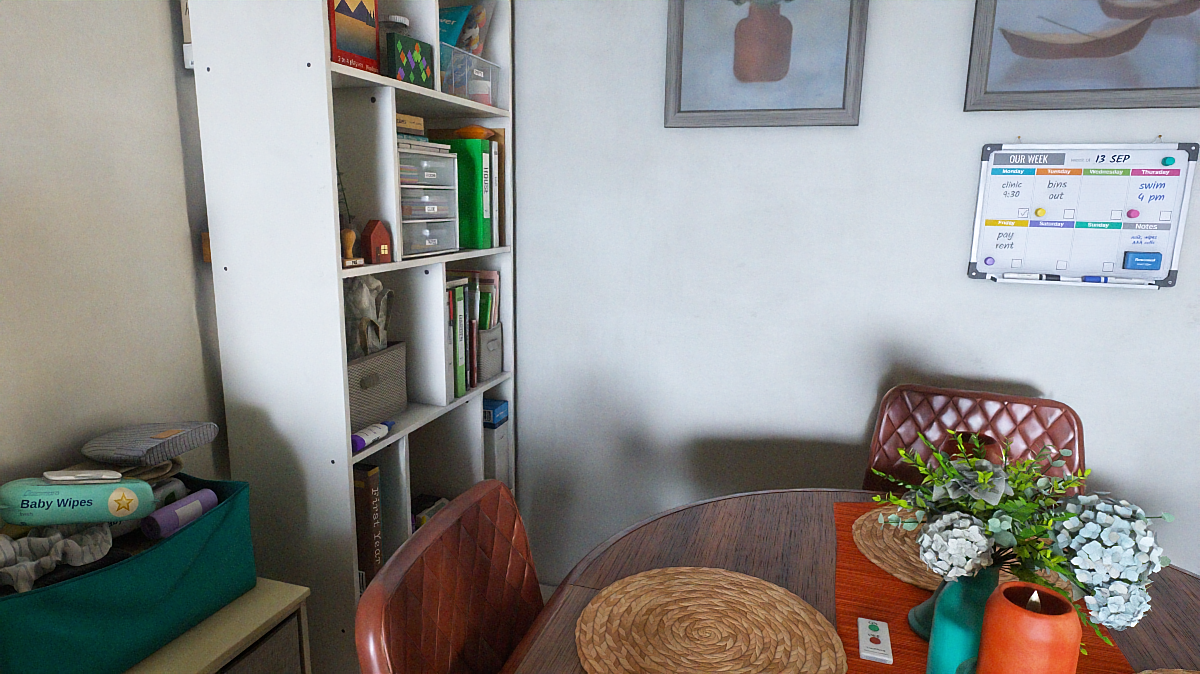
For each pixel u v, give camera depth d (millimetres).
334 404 1412
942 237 1795
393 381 1706
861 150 1814
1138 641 964
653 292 2046
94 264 1259
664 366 2077
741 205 1928
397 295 1784
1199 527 1742
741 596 1043
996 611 618
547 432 2231
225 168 1387
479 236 1942
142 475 1219
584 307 2118
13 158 1122
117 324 1309
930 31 1721
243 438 1500
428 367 1795
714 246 1970
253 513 1530
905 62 1749
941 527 737
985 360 1817
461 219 1949
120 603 1063
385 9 1653
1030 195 1713
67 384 1229
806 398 1970
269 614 1232
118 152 1286
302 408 1438
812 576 1116
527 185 2101
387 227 1540
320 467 1452
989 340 1806
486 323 2057
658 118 1952
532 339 2188
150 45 1331
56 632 970
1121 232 1671
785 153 1870
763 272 1943
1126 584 700
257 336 1439
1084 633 977
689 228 1982
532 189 2099
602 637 941
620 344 2105
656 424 2117
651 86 1942
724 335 2007
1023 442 1563
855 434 1948
